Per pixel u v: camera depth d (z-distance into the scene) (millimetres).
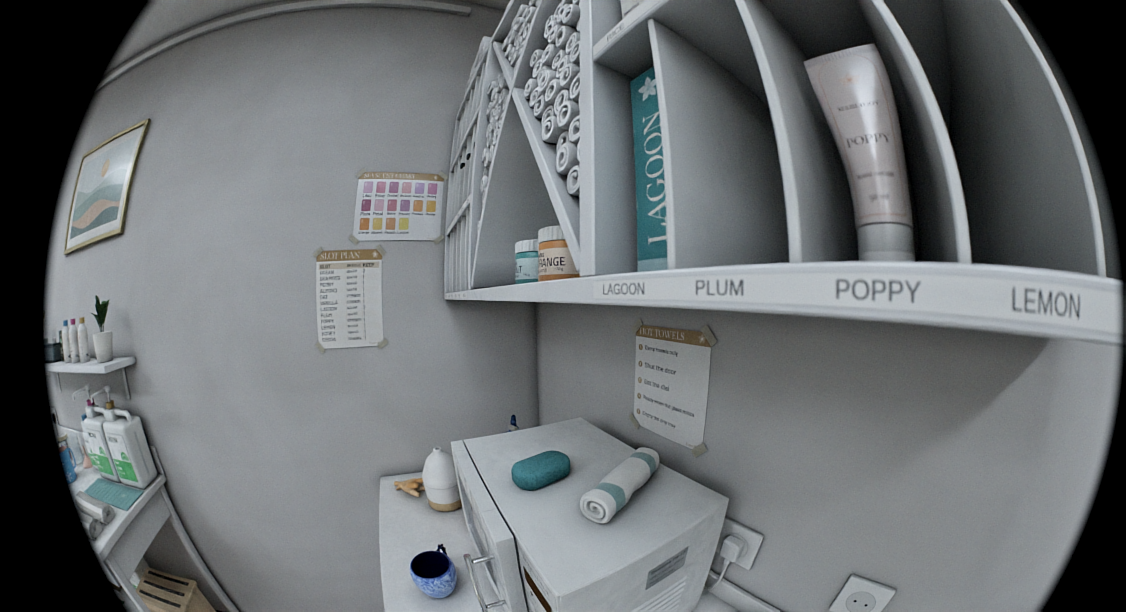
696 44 156
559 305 914
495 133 462
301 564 584
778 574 329
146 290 268
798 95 107
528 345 1055
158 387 306
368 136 702
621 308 670
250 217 524
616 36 161
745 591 369
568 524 334
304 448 656
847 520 258
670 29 145
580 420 680
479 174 532
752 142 195
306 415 667
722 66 176
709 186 164
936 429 178
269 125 497
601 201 202
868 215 87
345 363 739
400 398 835
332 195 673
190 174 337
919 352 207
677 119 148
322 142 622
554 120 271
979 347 138
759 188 199
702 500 367
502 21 435
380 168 743
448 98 817
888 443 232
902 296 60
